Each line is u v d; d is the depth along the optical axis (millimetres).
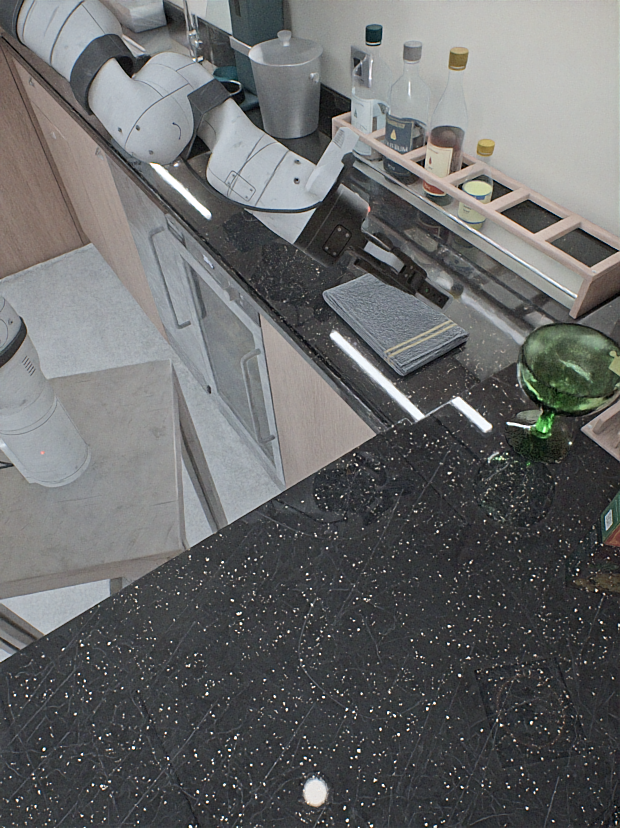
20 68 2030
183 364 2207
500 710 523
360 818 475
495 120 1058
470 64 1044
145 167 1339
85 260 2657
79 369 2213
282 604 593
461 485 674
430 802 480
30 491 829
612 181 923
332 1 1268
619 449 689
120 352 2262
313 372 1019
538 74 941
